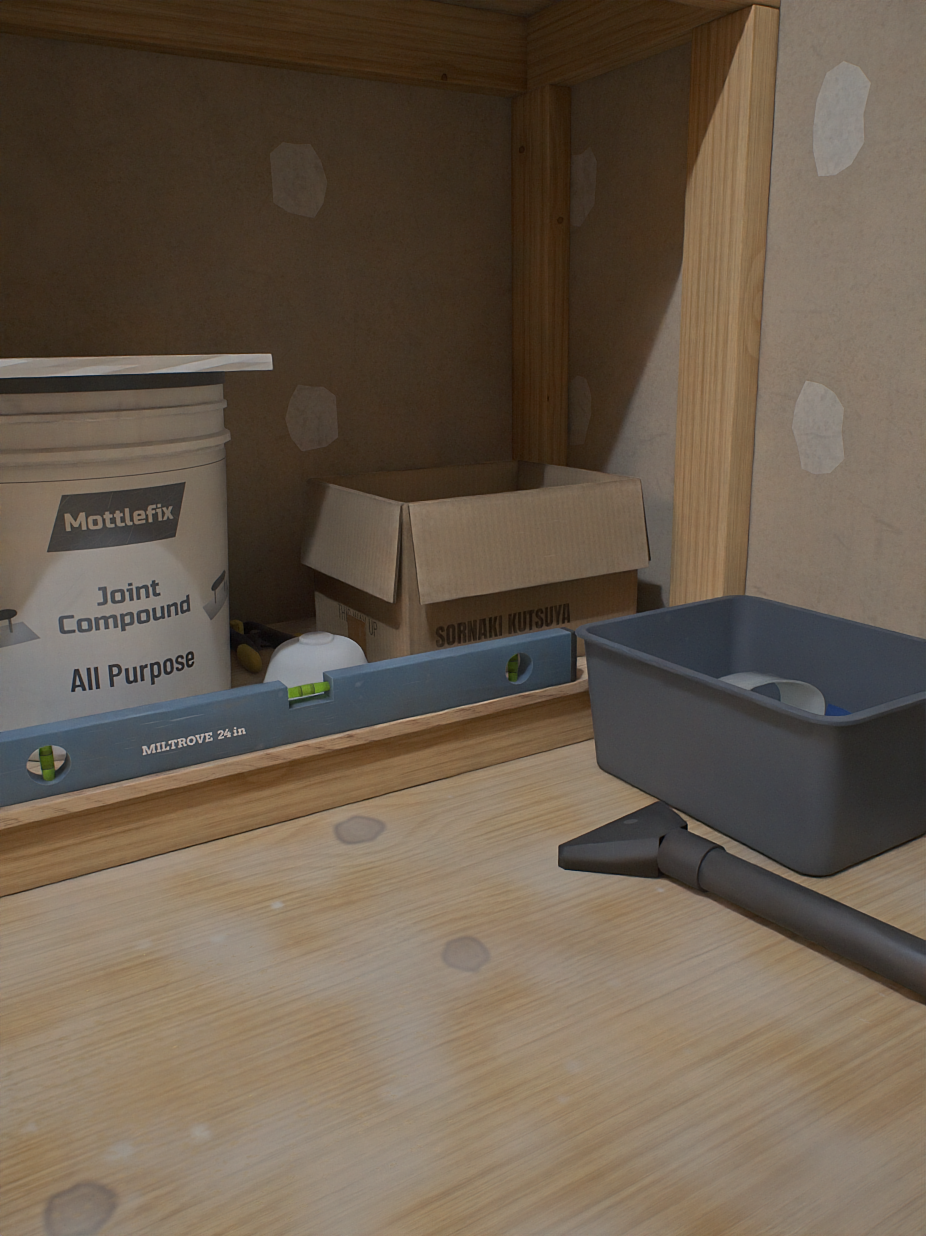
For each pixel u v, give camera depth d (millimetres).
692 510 1165
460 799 975
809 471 1060
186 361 790
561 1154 546
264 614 1326
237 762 885
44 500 812
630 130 1213
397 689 959
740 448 1107
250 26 1120
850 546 1029
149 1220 509
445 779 1021
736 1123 565
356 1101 587
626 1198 517
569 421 1402
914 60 892
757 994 676
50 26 1021
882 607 1007
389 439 1365
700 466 1143
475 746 1032
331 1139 559
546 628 1117
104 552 841
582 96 1278
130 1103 589
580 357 1361
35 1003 681
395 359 1343
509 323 1422
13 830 807
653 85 1169
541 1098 586
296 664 997
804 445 1060
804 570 1085
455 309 1373
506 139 1357
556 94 1280
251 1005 675
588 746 1097
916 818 866
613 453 1331
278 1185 529
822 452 1041
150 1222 508
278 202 1217
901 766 827
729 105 1029
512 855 866
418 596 1001
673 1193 519
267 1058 624
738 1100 582
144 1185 531
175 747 860
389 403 1353
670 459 1239
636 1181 527
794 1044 627
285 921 773
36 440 798
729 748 858
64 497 815
